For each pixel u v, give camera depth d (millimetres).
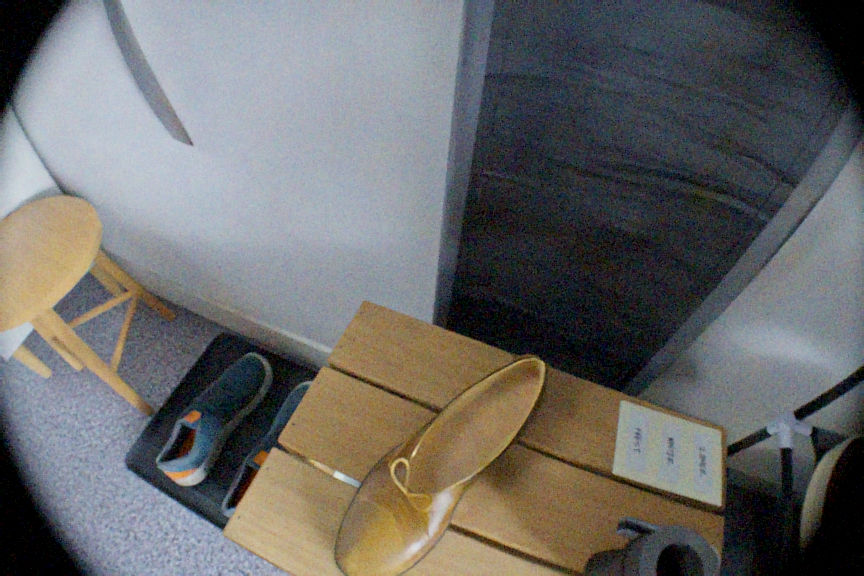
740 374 437
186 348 964
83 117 565
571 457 374
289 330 875
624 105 272
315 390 404
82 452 785
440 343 443
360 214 487
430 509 316
